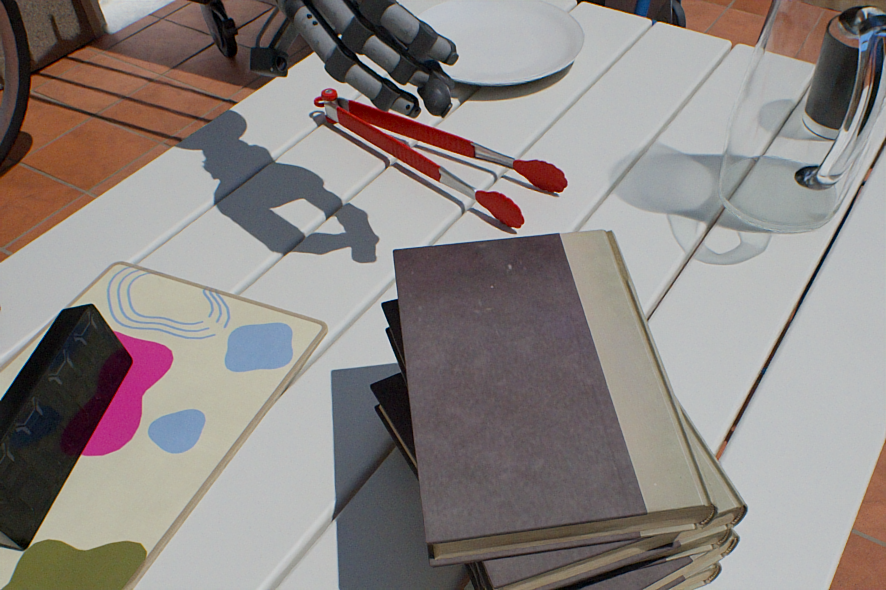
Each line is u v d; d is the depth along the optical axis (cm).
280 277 65.2
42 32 221.4
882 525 135.9
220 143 76.8
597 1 171.7
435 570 49.0
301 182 73.1
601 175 74.0
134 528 50.3
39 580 48.0
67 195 190.1
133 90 218.8
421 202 71.4
